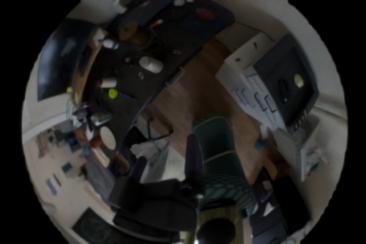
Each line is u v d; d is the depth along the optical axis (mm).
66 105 467
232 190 232
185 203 76
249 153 1193
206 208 277
